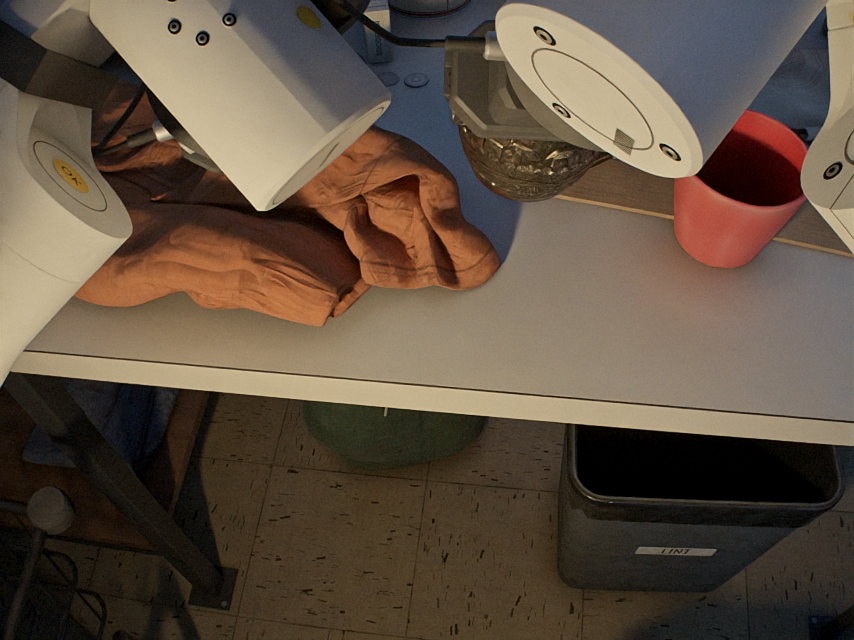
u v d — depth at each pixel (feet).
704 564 3.854
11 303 0.801
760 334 1.889
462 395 1.791
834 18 0.753
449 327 1.858
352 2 0.939
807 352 1.866
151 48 0.743
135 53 0.758
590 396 1.767
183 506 4.541
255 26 0.741
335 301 1.745
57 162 0.830
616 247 2.026
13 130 0.725
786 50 0.576
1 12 0.689
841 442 1.846
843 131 0.761
